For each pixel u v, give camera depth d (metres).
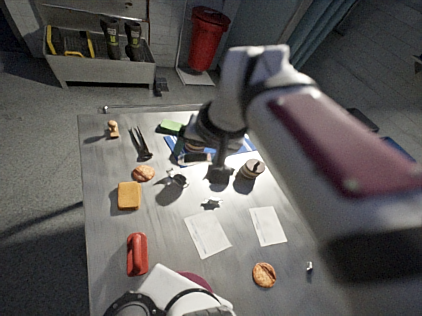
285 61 0.147
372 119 2.135
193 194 0.694
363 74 2.137
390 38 1.897
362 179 0.069
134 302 0.330
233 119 0.204
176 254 0.564
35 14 1.782
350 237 0.060
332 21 1.791
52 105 1.781
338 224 0.066
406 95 1.864
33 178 1.368
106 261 0.511
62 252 1.165
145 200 0.635
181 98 2.335
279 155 0.098
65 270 1.121
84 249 1.201
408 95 1.852
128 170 0.683
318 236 0.075
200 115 0.228
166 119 0.881
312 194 0.077
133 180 0.666
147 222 0.596
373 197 0.064
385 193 0.064
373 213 0.061
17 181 1.331
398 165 0.071
